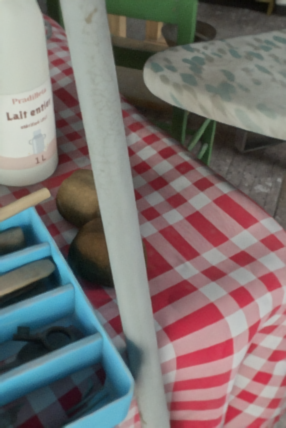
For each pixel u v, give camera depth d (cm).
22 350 40.8
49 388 38.5
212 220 54.2
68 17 27.8
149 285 47.4
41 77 50.9
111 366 38.7
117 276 35.8
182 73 58.8
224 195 56.4
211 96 55.3
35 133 53.7
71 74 76.2
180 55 62.4
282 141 59.4
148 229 53.3
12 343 42.1
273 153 198.0
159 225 53.8
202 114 56.8
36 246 45.4
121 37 164.7
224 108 54.7
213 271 48.7
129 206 33.3
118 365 37.1
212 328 43.7
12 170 55.8
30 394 38.1
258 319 45.7
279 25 293.6
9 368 39.2
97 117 30.1
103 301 45.8
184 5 110.2
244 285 46.7
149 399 41.1
